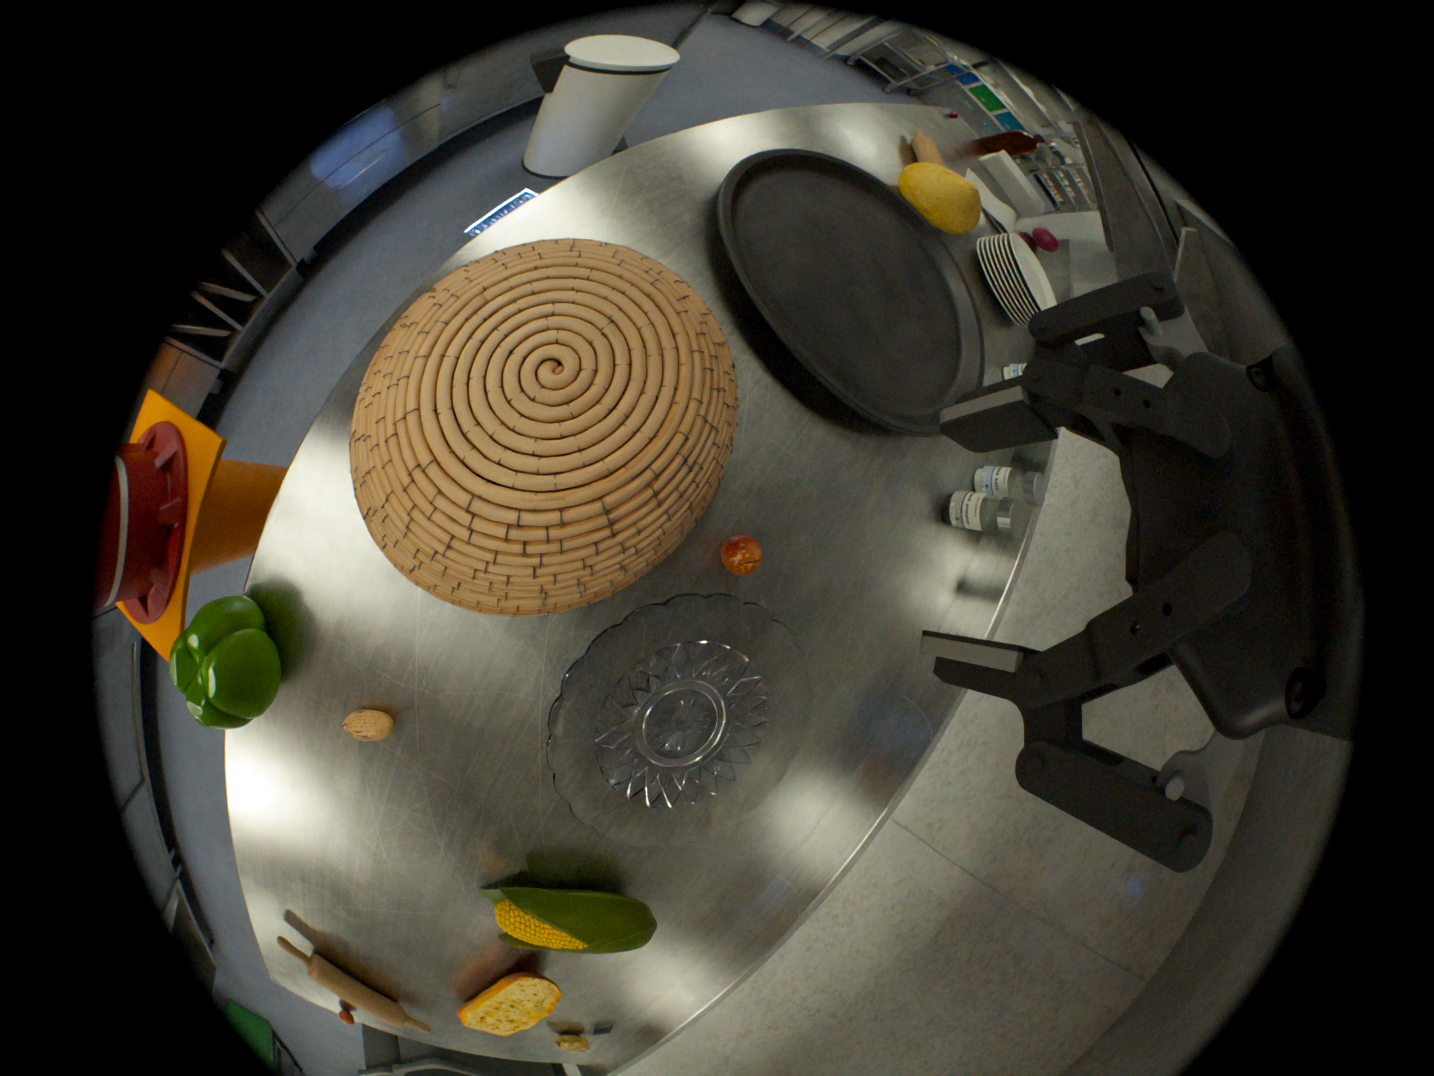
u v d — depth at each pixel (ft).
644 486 0.606
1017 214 1.305
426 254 1.852
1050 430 0.294
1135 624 0.178
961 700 1.313
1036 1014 0.516
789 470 0.996
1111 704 0.889
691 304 0.566
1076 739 0.249
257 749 0.474
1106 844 0.700
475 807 0.826
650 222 0.631
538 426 0.495
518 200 2.033
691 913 1.261
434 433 0.426
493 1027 0.863
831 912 1.238
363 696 0.645
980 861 0.990
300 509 0.479
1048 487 1.369
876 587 1.237
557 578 0.650
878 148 0.743
